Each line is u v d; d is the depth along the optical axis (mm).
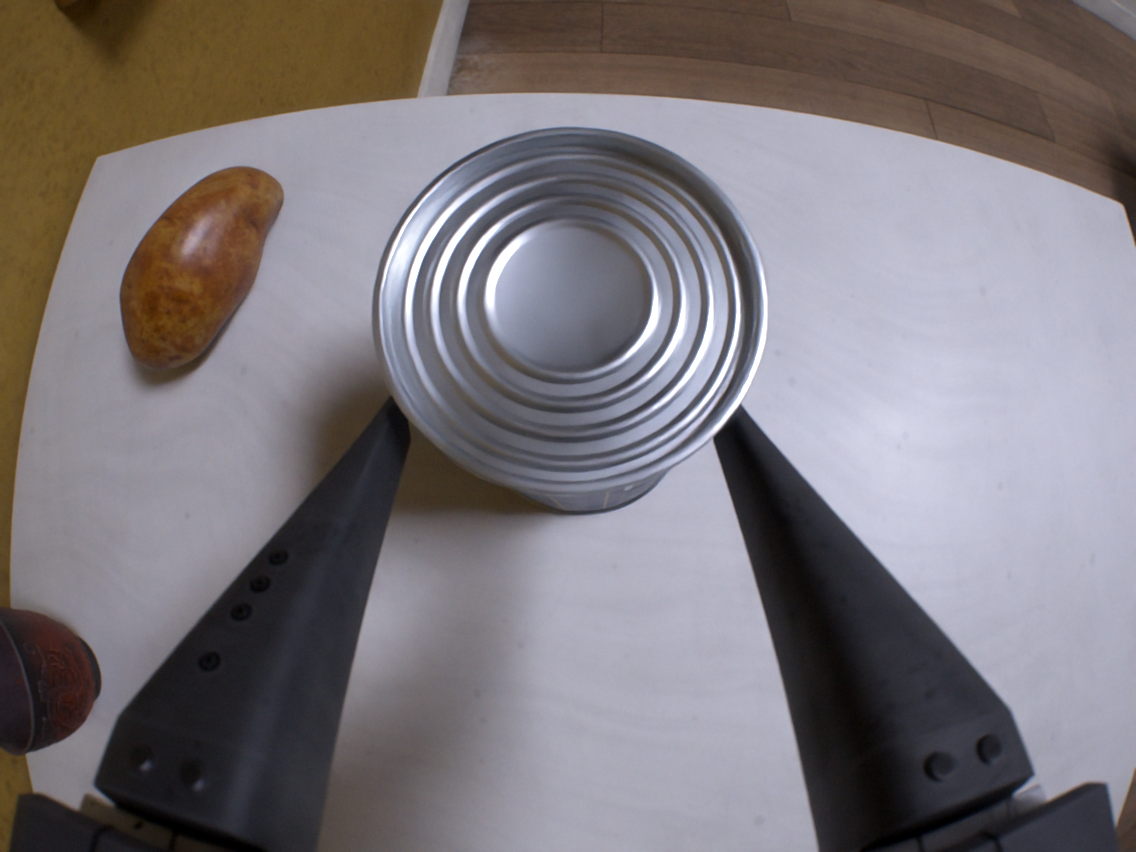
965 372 234
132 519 247
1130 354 227
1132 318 230
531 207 134
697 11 1165
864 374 237
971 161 255
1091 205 246
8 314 261
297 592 85
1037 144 1052
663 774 211
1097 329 231
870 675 70
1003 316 237
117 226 284
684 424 122
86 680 208
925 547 221
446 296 132
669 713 216
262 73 518
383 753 219
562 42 1162
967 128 1067
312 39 602
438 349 129
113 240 282
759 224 254
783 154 261
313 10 585
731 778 208
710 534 229
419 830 211
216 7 407
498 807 212
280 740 65
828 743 71
